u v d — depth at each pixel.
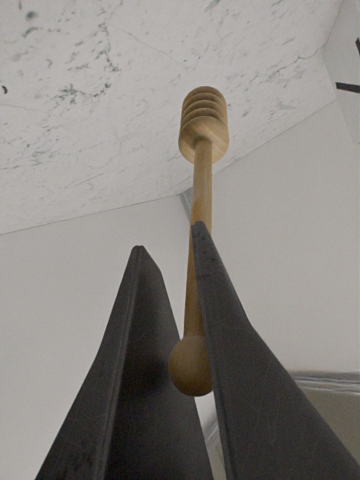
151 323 0.064
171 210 0.916
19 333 0.541
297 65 0.380
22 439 0.504
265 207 0.793
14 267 0.564
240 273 0.908
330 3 0.280
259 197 0.798
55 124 0.284
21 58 0.195
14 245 0.574
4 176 0.343
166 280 0.828
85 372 0.607
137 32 0.214
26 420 0.514
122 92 0.279
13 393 0.511
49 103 0.250
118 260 0.734
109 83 0.258
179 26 0.226
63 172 0.403
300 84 0.449
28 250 0.590
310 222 0.721
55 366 0.570
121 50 0.225
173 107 0.352
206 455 0.072
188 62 0.275
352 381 0.742
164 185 0.742
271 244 0.810
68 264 0.641
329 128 0.639
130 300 0.060
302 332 0.815
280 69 0.370
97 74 0.240
